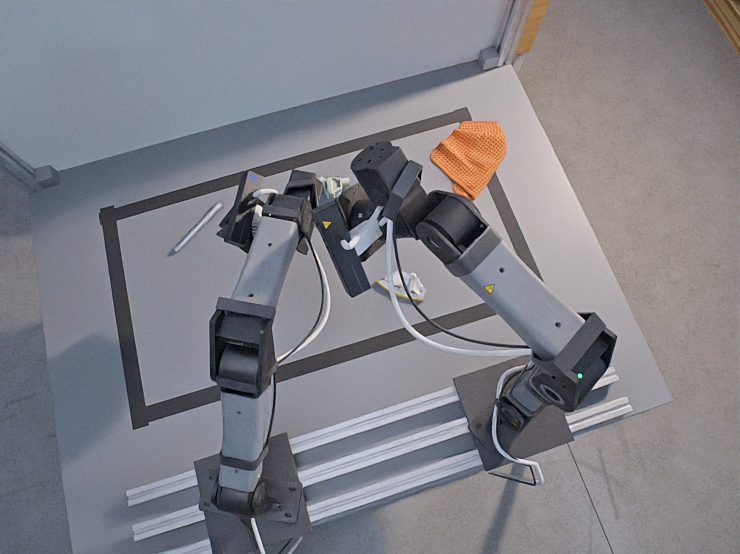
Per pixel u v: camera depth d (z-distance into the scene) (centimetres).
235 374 71.3
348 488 99.6
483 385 102.1
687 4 242.3
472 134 121.5
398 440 99.5
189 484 96.9
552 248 115.1
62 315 110.3
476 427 99.6
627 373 106.4
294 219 77.9
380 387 105.6
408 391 105.4
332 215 62.1
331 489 99.5
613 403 101.6
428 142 123.6
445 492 175.1
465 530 171.4
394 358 107.5
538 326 57.9
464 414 103.9
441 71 130.1
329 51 112.8
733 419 182.4
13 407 183.7
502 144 121.2
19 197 210.0
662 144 217.8
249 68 110.1
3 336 191.8
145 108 111.4
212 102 116.3
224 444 79.4
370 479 100.1
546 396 66.7
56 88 98.7
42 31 86.5
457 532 171.2
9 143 107.9
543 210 118.0
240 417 76.1
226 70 108.6
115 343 108.4
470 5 112.7
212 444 102.1
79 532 96.9
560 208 118.2
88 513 98.0
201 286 112.3
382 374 106.4
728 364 188.6
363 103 127.0
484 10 115.4
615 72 229.5
